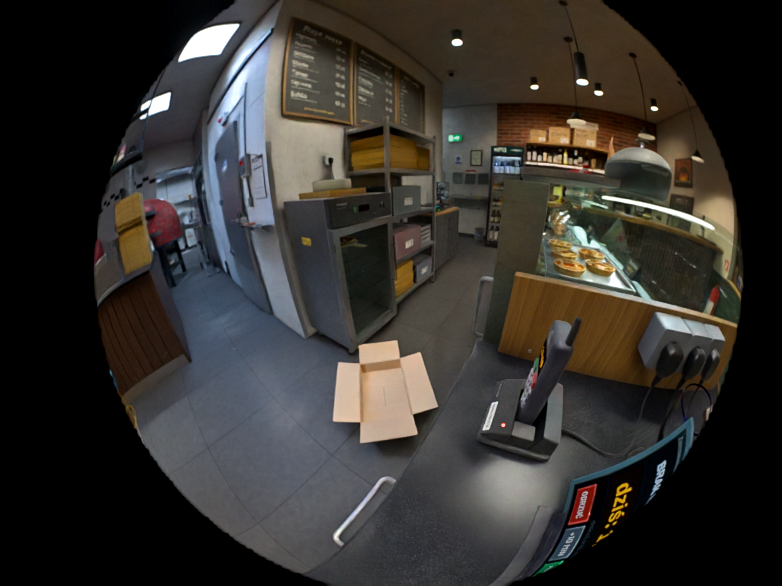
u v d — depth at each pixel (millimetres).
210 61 924
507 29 1280
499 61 1975
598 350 288
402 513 150
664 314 205
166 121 1453
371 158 1607
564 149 3240
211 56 849
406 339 1749
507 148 3310
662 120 1680
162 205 2114
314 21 915
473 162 4244
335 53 1222
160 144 2028
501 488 170
